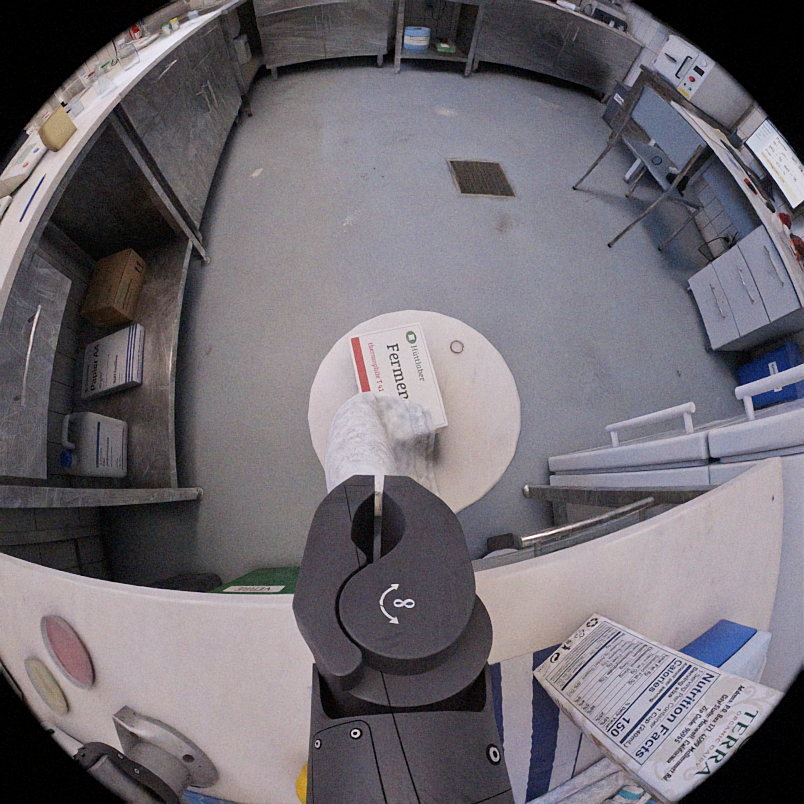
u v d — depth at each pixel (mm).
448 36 1513
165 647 184
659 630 206
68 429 656
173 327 951
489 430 516
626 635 158
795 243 598
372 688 79
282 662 192
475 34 1188
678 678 95
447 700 78
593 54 1203
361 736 62
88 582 191
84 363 858
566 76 1530
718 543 223
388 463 271
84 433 664
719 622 202
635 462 644
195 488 1011
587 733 114
